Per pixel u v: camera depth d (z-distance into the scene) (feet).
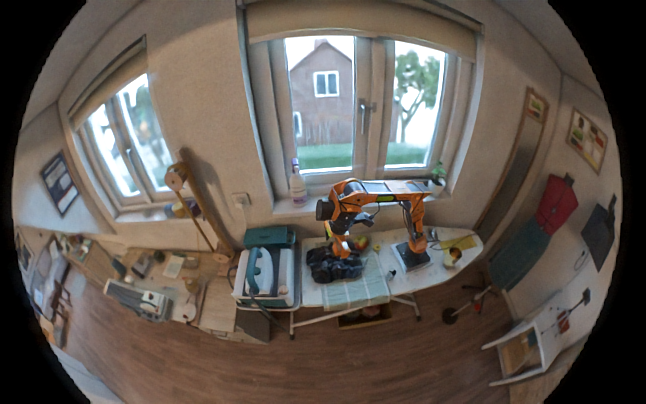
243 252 2.774
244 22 1.477
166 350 3.331
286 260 2.652
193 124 2.024
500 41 1.134
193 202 2.980
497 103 1.866
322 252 2.941
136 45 1.060
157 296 2.432
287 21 1.454
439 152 2.926
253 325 3.340
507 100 1.786
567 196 1.345
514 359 1.562
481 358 2.633
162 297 2.464
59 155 1.154
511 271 2.950
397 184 1.828
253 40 1.548
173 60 1.416
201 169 2.468
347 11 1.387
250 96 2.051
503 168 2.715
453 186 2.984
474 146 2.417
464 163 2.638
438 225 3.658
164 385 2.281
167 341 3.596
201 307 2.719
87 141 1.832
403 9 1.301
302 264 2.913
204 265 3.453
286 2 1.286
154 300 2.353
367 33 1.554
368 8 1.344
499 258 3.484
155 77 1.482
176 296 2.817
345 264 2.824
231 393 2.761
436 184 3.004
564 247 1.677
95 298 3.690
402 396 2.573
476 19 1.039
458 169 2.783
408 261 2.695
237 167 2.509
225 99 1.890
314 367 3.574
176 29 1.148
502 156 2.526
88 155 2.032
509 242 3.222
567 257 1.481
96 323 2.751
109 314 3.469
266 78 2.016
